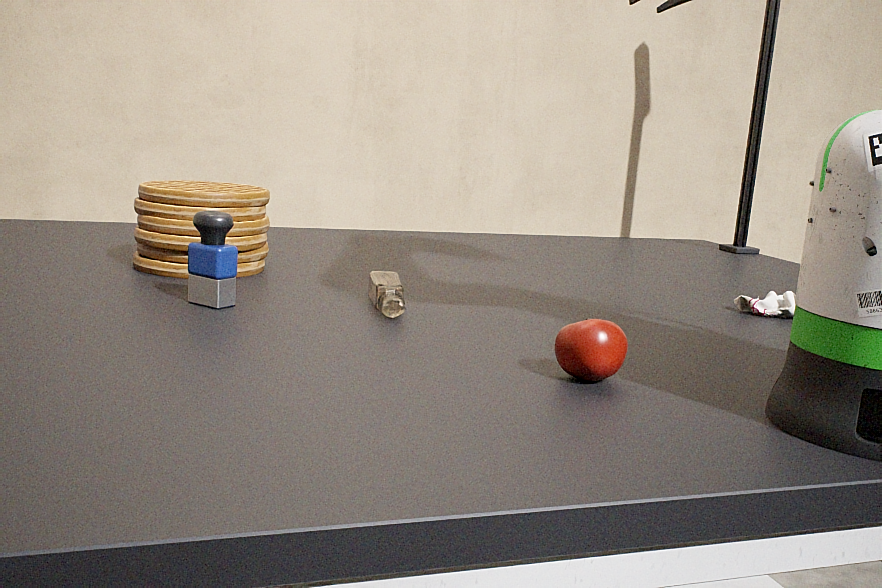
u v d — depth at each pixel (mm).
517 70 1844
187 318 887
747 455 609
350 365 760
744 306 1150
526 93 1861
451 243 1600
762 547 572
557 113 1891
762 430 665
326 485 509
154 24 1617
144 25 1612
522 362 811
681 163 2008
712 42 1966
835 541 593
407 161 1814
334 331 877
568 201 1943
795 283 1417
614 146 1948
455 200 1863
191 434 573
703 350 910
